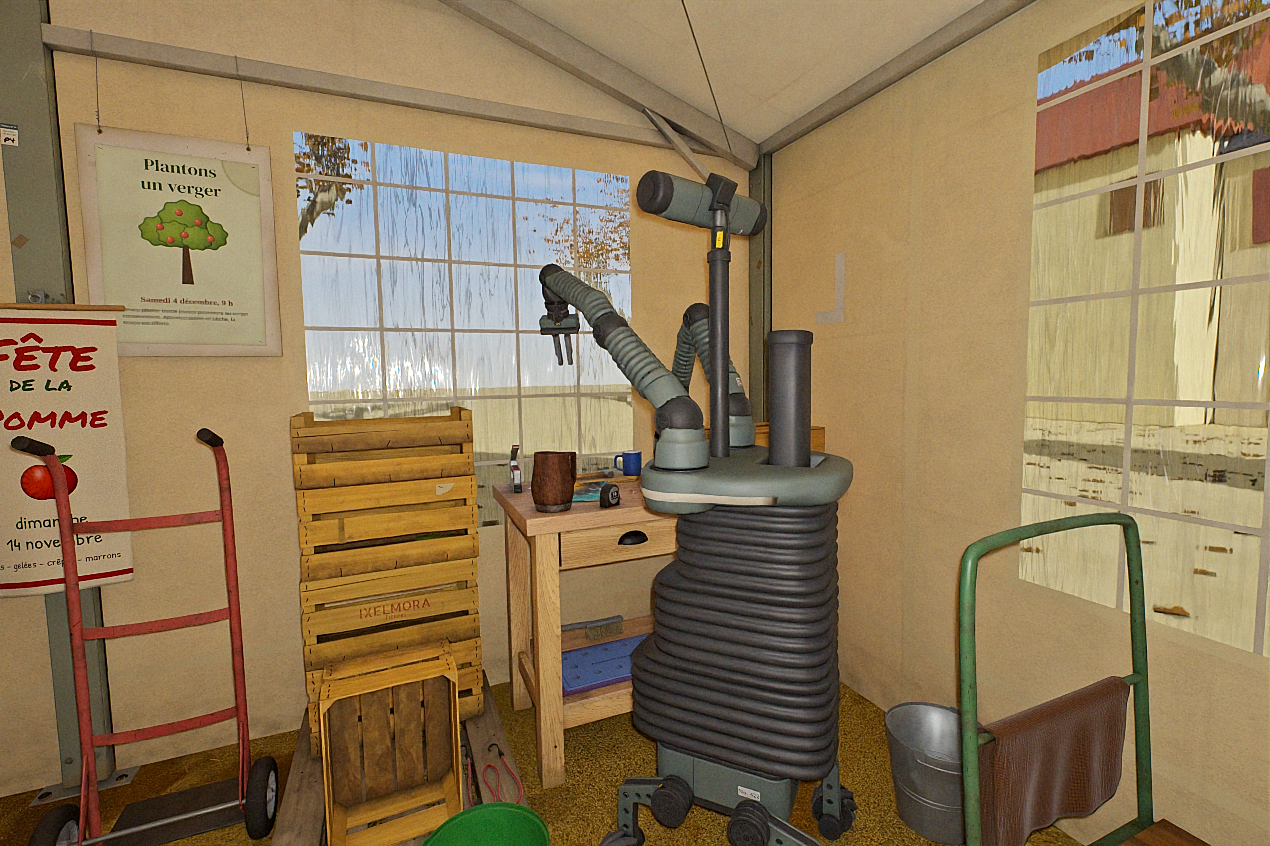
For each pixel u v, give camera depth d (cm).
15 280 165.4
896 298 200.0
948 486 184.8
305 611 166.9
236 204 188.5
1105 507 144.3
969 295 175.3
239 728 162.8
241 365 193.5
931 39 176.6
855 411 220.2
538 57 226.5
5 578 166.3
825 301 232.7
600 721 209.8
